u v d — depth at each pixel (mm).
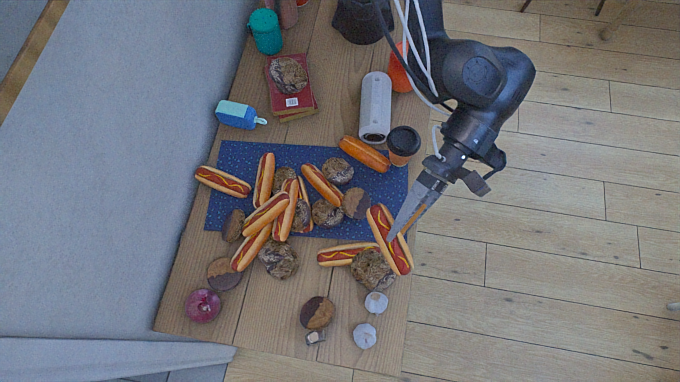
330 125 1099
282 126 1098
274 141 1082
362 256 919
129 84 723
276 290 942
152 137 822
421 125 1098
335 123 1101
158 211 891
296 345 898
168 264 977
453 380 1578
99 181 686
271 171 1005
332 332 908
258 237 941
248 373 1590
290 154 1063
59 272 629
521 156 1924
